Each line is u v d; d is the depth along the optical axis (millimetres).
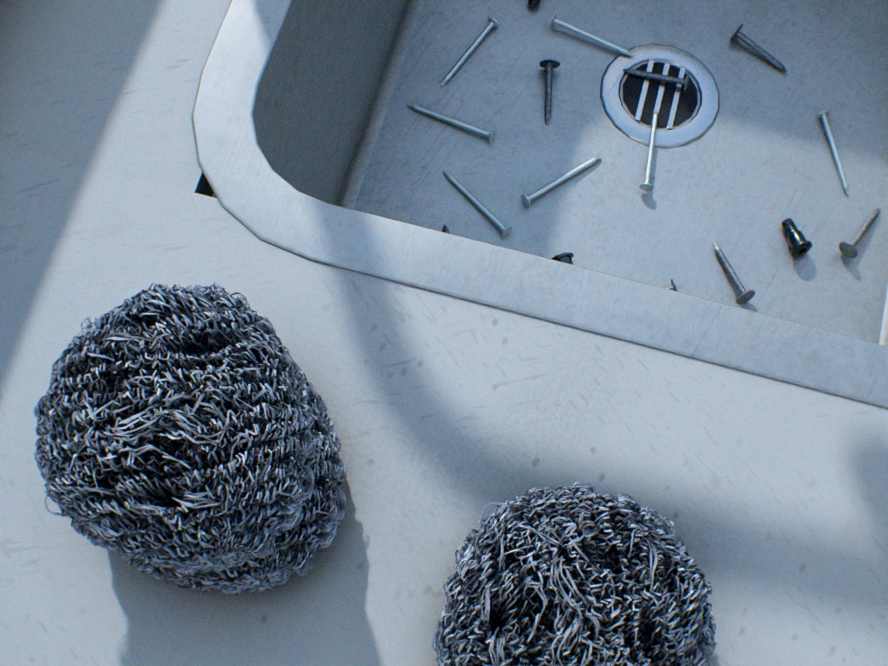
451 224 656
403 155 670
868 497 450
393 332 470
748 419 460
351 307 473
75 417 389
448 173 665
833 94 687
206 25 515
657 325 470
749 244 655
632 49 692
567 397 462
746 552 443
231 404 411
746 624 434
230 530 382
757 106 683
